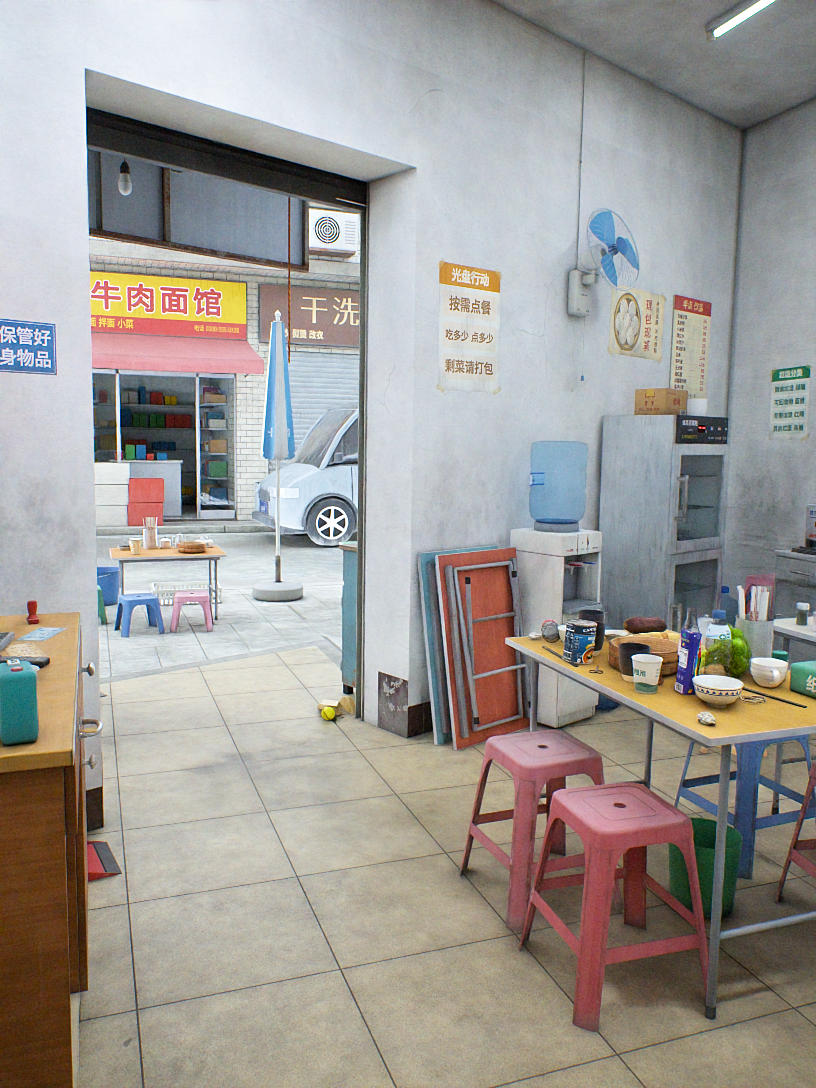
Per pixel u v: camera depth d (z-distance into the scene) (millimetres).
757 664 2289
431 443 3888
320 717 4243
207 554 6318
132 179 4537
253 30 3109
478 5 3824
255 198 5030
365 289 4021
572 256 4421
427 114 3688
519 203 4121
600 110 4459
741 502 5510
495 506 4212
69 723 1499
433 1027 2019
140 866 2749
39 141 2663
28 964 1401
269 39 3155
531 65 4085
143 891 2599
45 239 2703
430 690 3884
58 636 2140
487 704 3962
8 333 2656
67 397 2794
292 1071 1872
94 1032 1983
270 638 5890
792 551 4576
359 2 3402
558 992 2155
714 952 2045
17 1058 1412
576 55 4293
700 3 3859
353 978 2197
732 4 3863
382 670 4065
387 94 3537
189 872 2717
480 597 3982
